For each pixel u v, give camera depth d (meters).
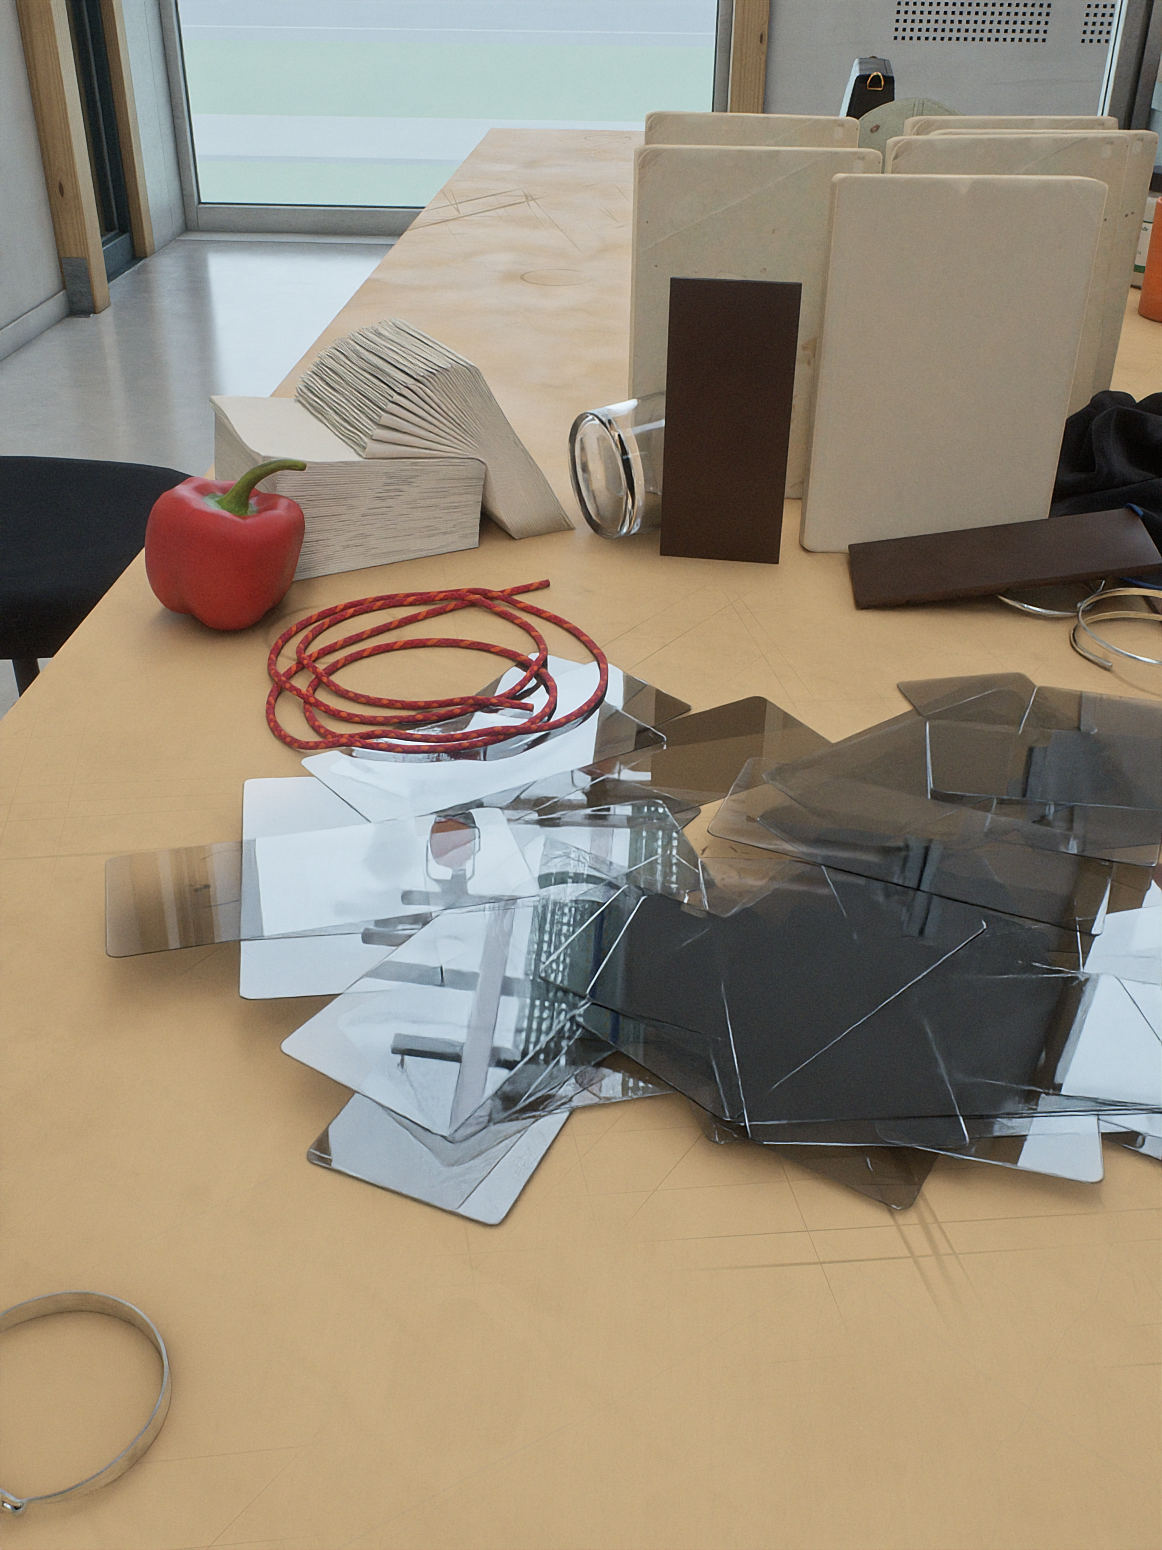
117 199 4.880
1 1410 0.380
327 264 4.943
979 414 0.828
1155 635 0.781
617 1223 0.434
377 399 0.823
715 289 0.784
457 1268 0.420
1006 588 0.790
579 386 1.160
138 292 4.585
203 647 0.759
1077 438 0.960
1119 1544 0.351
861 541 0.869
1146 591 0.782
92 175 4.875
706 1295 0.413
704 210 0.862
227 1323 0.403
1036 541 0.819
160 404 3.604
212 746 0.672
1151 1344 0.400
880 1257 0.424
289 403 0.901
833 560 0.864
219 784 0.644
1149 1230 0.434
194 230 5.383
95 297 4.326
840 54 4.815
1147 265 1.347
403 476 0.833
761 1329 0.403
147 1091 0.480
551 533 0.897
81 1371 0.390
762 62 4.756
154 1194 0.443
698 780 0.650
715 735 0.684
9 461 1.768
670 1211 0.439
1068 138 0.878
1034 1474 0.367
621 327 1.316
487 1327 0.403
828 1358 0.395
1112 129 0.978
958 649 0.764
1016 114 4.872
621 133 2.349
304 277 4.778
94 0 4.578
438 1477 0.365
